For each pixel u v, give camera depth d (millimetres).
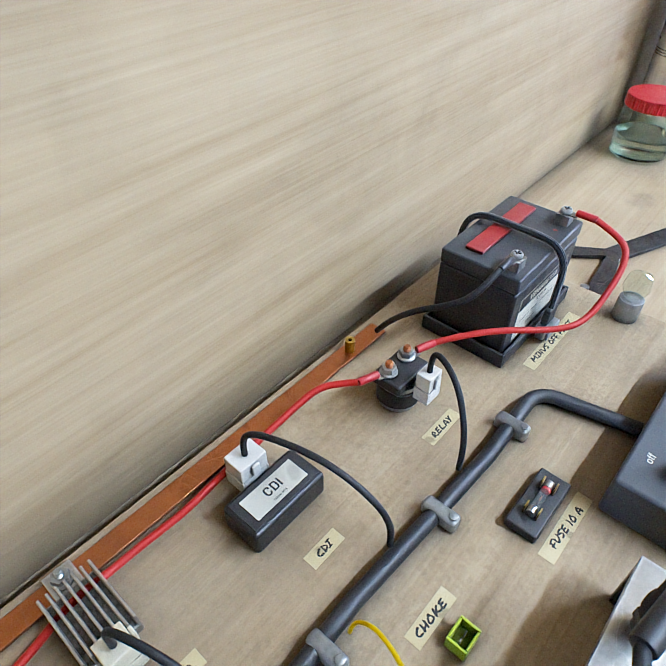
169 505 373
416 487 385
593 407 421
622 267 441
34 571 371
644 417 429
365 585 325
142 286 331
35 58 233
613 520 367
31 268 274
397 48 409
